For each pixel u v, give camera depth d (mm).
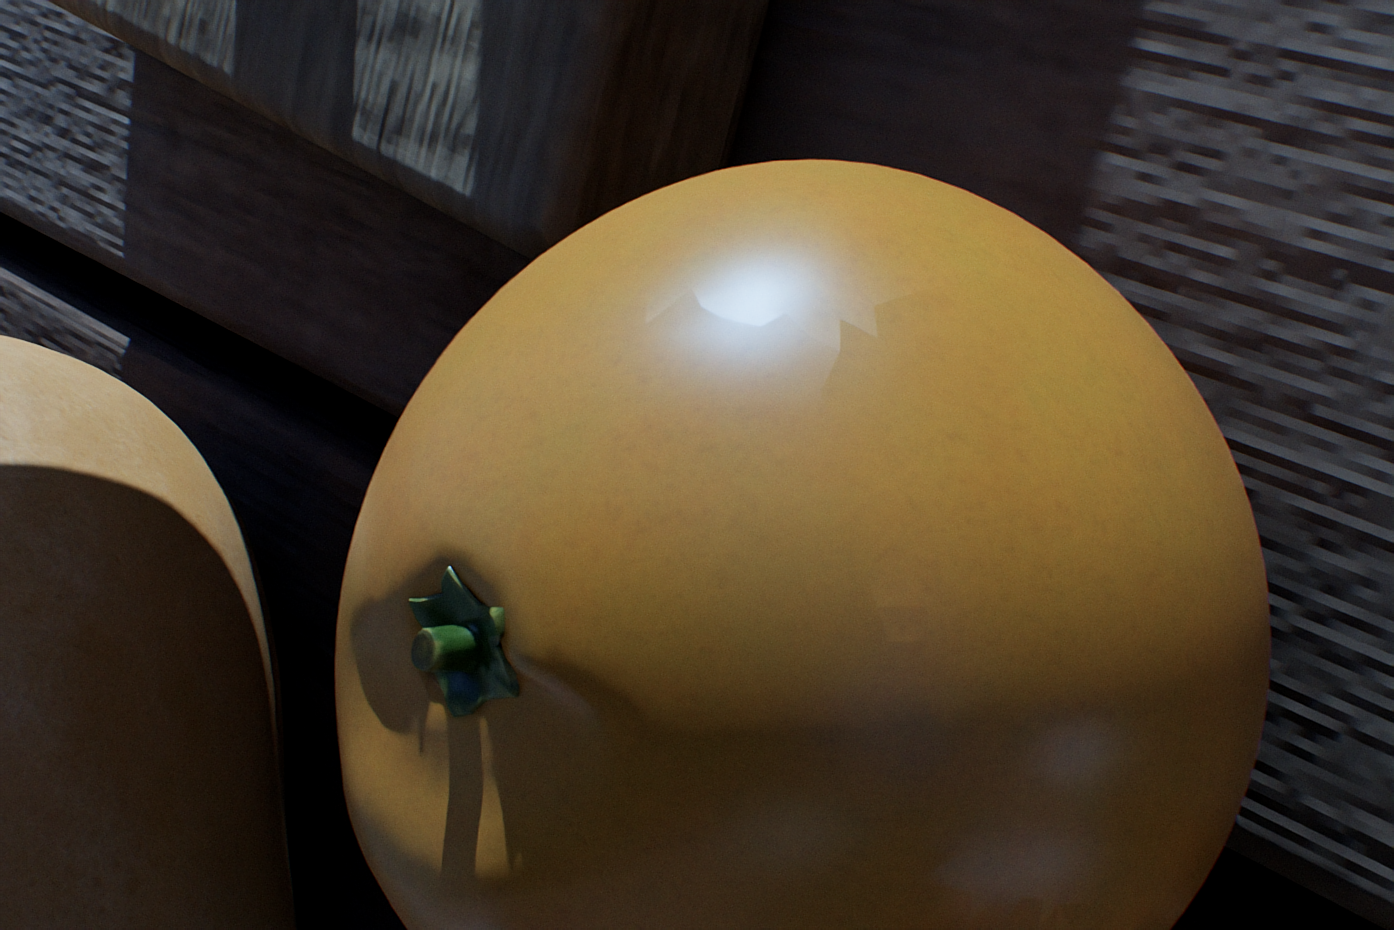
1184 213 150
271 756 209
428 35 183
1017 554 117
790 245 123
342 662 130
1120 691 119
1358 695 140
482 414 123
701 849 116
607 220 131
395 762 125
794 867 116
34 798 187
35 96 267
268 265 230
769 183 129
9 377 201
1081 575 118
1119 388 124
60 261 280
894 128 169
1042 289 126
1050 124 159
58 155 262
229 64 205
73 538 193
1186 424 128
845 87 173
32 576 189
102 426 203
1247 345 147
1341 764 141
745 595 115
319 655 223
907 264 123
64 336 261
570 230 173
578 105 171
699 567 115
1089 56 156
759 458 116
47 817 188
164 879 194
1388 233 140
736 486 116
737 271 122
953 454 117
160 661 195
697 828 116
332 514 222
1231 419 147
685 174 177
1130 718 119
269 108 201
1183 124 151
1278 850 145
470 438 122
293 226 227
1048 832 118
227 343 255
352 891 218
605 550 116
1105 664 118
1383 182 140
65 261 281
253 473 232
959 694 115
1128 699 119
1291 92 145
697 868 117
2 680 186
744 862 116
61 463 197
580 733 117
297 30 197
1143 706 120
